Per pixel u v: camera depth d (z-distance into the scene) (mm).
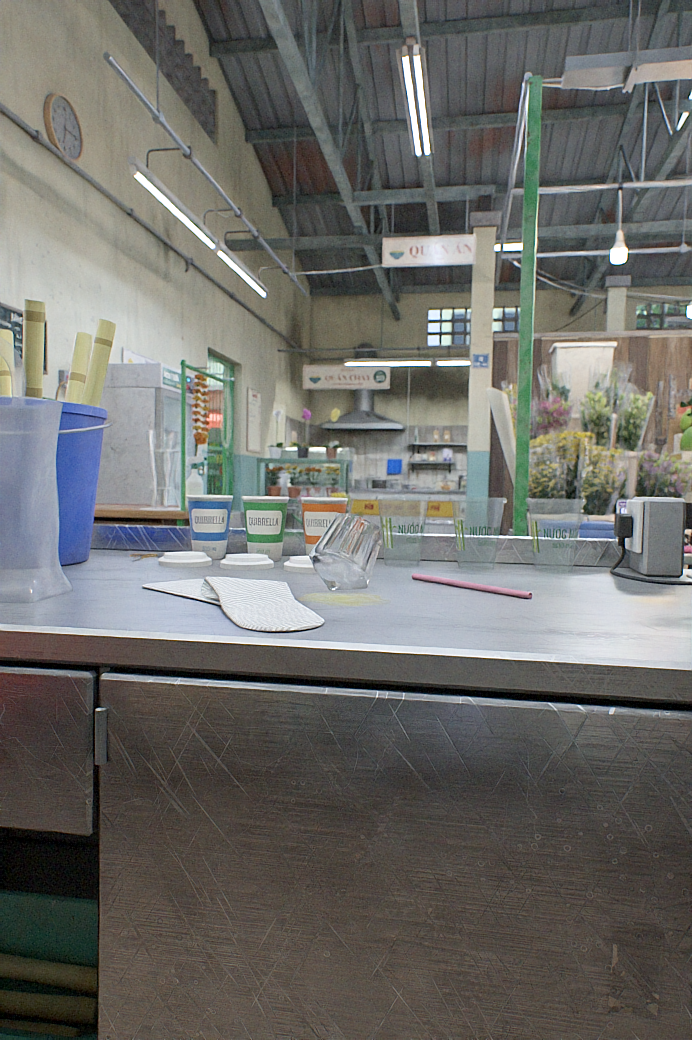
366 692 602
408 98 4411
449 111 7621
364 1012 614
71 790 650
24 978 1014
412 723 594
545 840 580
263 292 6118
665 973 570
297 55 4458
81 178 4731
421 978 604
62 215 4522
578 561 1227
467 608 793
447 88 7340
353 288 11325
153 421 4572
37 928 1081
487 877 590
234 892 628
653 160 8188
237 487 8226
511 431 3902
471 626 693
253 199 8417
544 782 578
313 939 618
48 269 4385
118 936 649
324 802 610
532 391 6414
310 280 11231
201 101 7015
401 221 9570
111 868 647
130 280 5434
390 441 11482
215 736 624
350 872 609
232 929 630
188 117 6463
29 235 4192
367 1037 614
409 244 6061
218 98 7212
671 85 7176
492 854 588
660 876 567
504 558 1248
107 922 650
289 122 7917
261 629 649
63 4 4496
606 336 6297
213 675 924
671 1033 572
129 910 646
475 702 585
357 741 603
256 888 625
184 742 629
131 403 4591
